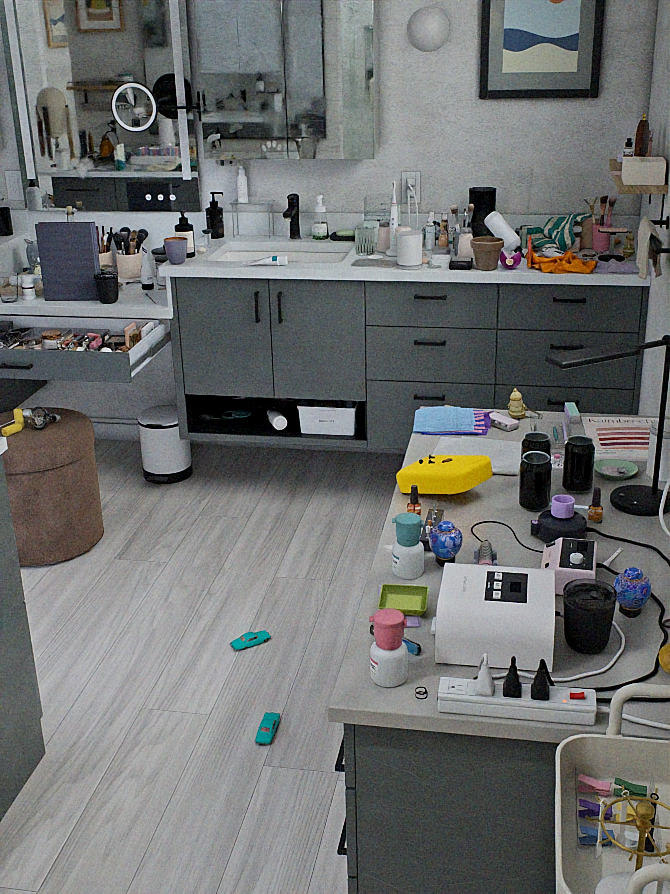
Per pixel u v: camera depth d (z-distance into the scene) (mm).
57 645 3233
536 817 1721
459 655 1770
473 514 2295
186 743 2792
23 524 3596
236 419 4157
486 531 2221
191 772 2686
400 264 3656
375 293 3708
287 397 3918
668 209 3123
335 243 4084
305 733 2818
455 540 2056
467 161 4022
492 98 3898
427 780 1731
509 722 1639
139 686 3029
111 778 2673
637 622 1888
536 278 3569
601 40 3759
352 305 3739
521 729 1637
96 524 3778
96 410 4710
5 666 2527
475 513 2299
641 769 1540
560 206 4024
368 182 4118
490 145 3985
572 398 3727
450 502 2352
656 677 1736
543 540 2163
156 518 4011
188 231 3860
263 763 2711
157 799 2598
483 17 3798
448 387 3792
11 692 2564
